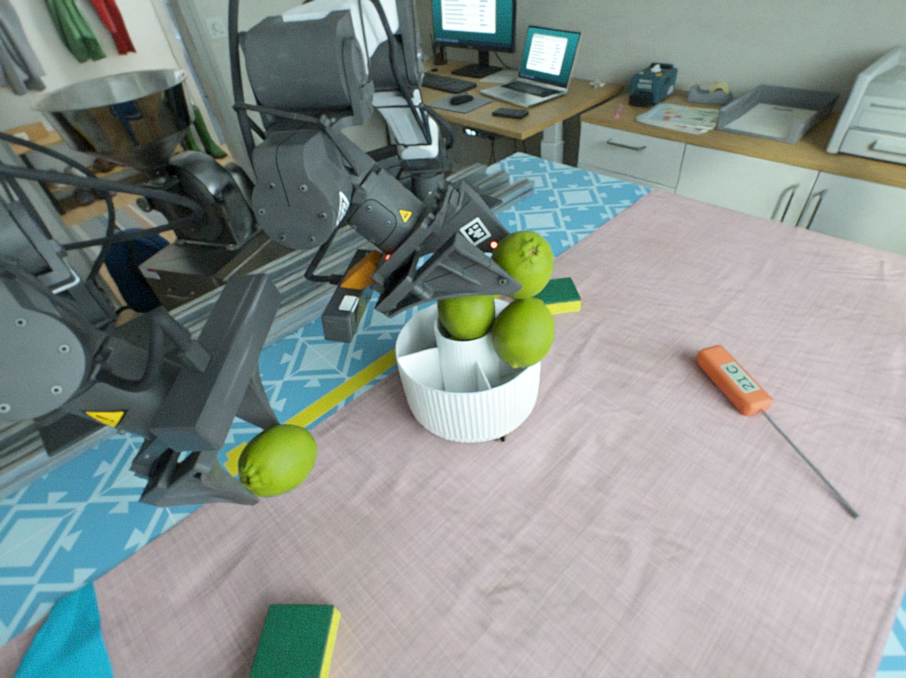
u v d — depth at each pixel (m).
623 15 2.016
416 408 0.520
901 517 0.445
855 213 1.388
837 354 0.600
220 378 0.275
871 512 0.451
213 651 0.411
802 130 1.480
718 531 0.450
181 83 1.353
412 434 0.564
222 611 0.434
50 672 0.401
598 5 2.067
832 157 1.406
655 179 1.775
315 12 0.362
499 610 0.416
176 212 1.558
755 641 0.383
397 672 0.388
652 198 0.942
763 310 0.673
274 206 0.328
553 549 0.451
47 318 0.245
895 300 0.665
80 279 0.548
